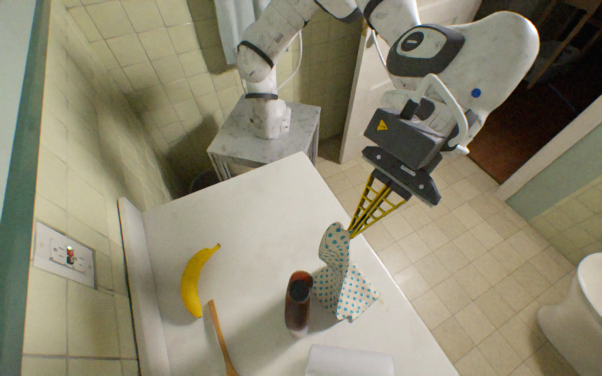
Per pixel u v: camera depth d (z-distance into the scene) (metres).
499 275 1.460
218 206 0.697
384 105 0.357
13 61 0.460
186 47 1.105
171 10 0.987
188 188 1.738
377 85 1.477
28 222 0.329
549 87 2.511
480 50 0.314
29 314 0.283
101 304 0.406
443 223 1.644
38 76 0.498
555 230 1.519
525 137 2.106
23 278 0.290
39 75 0.503
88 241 0.441
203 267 0.603
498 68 0.305
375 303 0.563
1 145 0.354
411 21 0.498
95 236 0.467
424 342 0.522
